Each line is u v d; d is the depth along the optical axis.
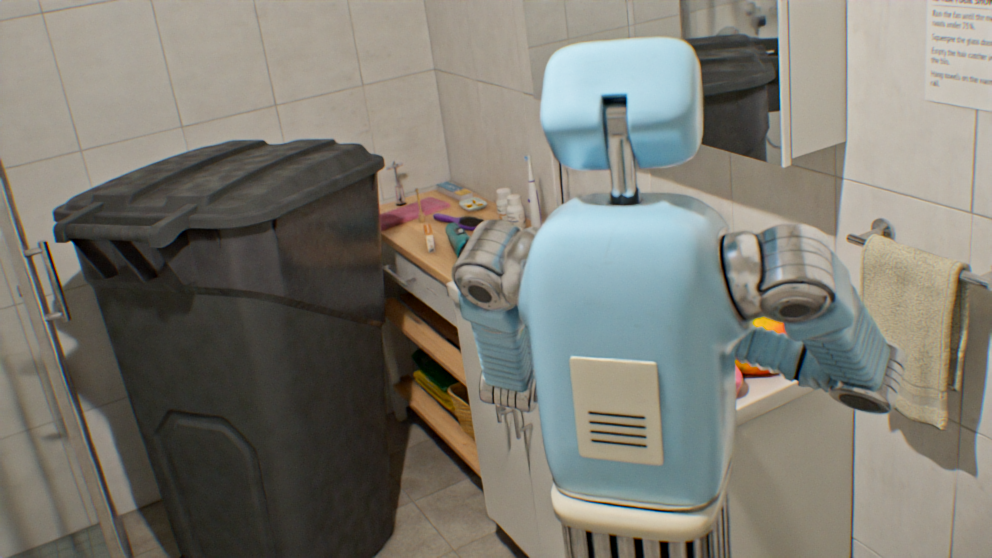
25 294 1.987
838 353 1.242
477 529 2.916
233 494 2.515
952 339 1.616
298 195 2.286
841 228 1.854
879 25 1.639
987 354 1.633
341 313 2.538
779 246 1.131
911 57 1.600
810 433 1.911
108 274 2.335
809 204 1.912
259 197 2.213
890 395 1.333
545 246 1.147
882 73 1.662
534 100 2.777
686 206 1.152
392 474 3.242
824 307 1.131
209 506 2.571
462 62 3.125
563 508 1.243
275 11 3.017
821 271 1.113
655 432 1.162
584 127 1.120
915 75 1.603
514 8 2.727
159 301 2.362
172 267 2.186
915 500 1.881
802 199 1.926
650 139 1.117
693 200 1.175
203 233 2.207
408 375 3.611
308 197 2.314
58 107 2.783
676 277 1.091
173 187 2.377
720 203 2.160
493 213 3.101
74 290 2.942
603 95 1.122
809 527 1.992
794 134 1.707
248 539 2.558
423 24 3.270
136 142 2.917
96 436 3.094
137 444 3.168
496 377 1.488
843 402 1.388
